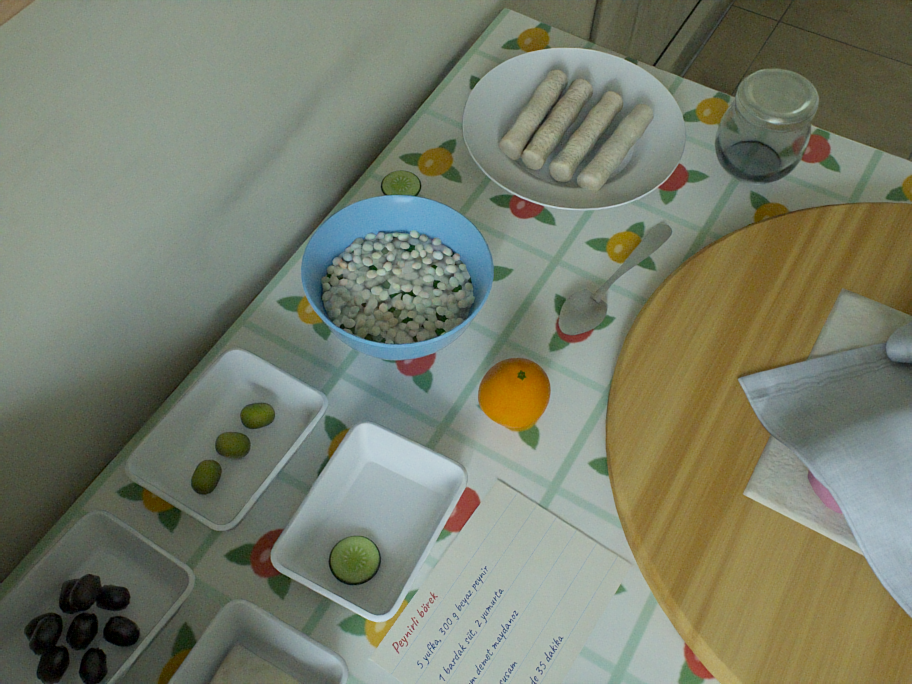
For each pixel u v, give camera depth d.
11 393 0.638
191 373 0.779
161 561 0.673
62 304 0.642
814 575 0.683
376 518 0.714
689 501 0.709
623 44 1.573
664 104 0.927
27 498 0.702
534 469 0.741
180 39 0.632
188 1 0.624
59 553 0.673
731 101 0.956
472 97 0.925
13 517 0.698
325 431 0.754
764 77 0.863
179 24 0.625
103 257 0.656
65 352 0.666
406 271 0.791
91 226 0.633
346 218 0.798
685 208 0.883
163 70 0.630
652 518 0.701
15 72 0.532
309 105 0.801
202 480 0.709
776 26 2.167
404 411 0.765
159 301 0.734
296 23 0.737
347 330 0.761
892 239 0.843
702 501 0.709
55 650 0.645
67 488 0.739
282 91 0.758
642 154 0.902
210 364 0.784
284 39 0.732
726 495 0.713
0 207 0.562
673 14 1.867
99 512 0.683
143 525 0.711
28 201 0.578
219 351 0.791
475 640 0.671
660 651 0.672
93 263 0.650
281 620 0.647
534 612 0.682
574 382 0.783
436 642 0.670
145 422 0.759
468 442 0.752
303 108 0.795
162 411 0.760
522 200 0.885
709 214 0.880
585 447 0.752
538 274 0.840
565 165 0.875
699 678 0.664
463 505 0.724
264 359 0.754
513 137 0.891
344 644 0.668
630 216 0.877
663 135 0.909
